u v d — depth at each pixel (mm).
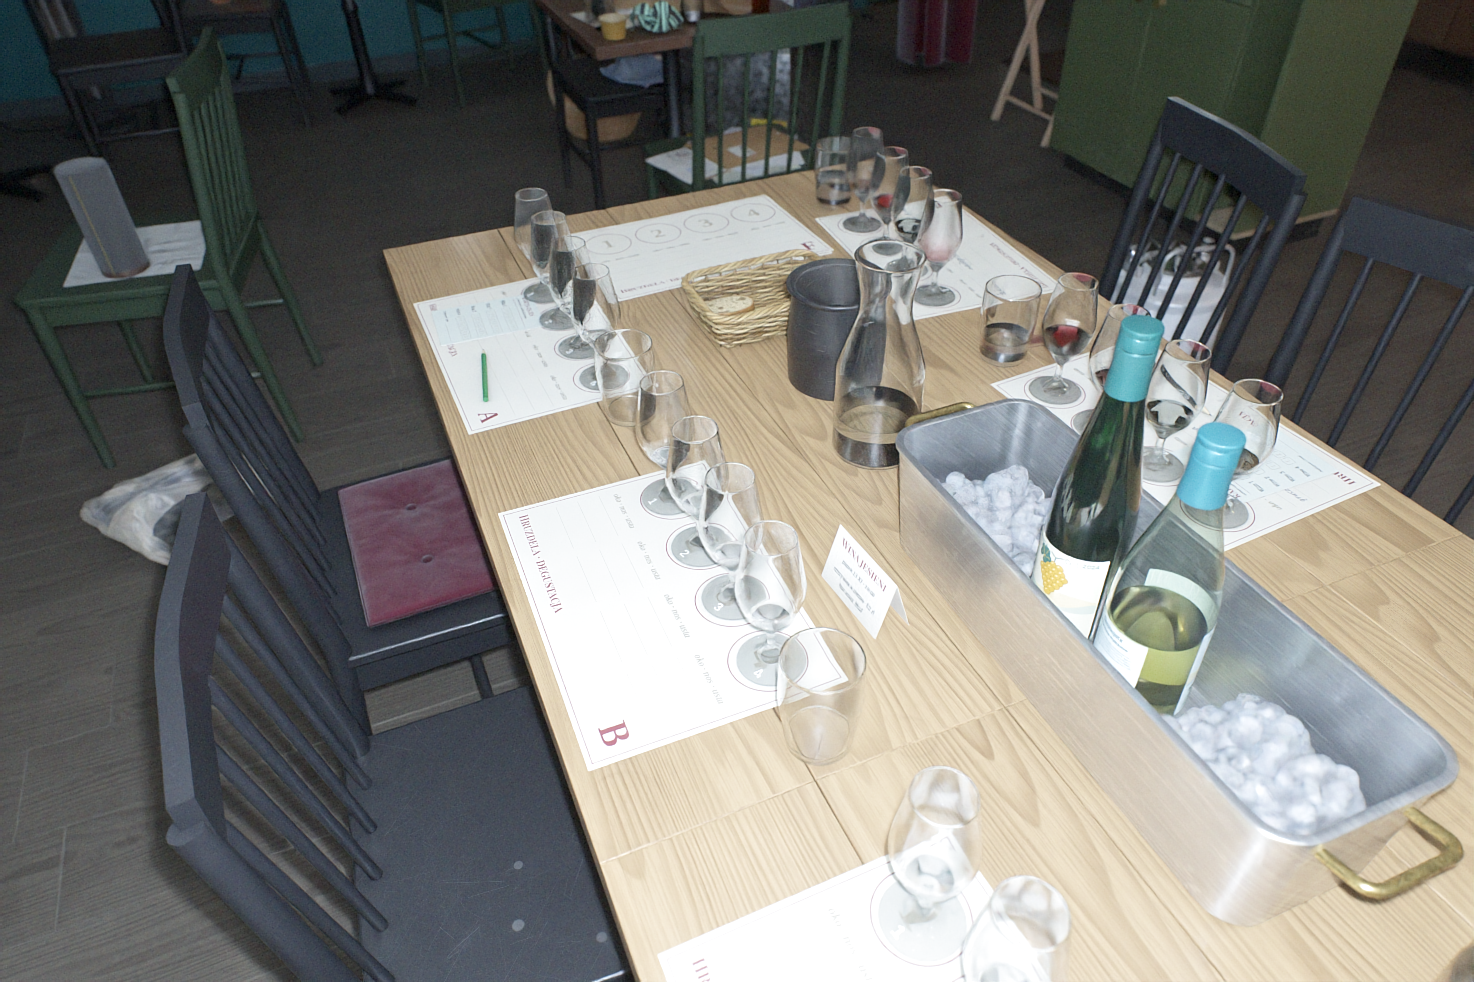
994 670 939
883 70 4784
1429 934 741
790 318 1268
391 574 1464
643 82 3220
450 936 1068
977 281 1531
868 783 846
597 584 1037
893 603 991
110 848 1670
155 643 827
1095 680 789
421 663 1439
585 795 843
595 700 920
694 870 788
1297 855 666
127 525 2194
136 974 1508
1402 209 1417
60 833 1694
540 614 1006
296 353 2879
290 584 1265
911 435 1012
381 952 1056
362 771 1198
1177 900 763
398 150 4098
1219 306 1707
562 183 3806
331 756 1799
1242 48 2926
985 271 1556
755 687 928
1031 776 849
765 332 1393
